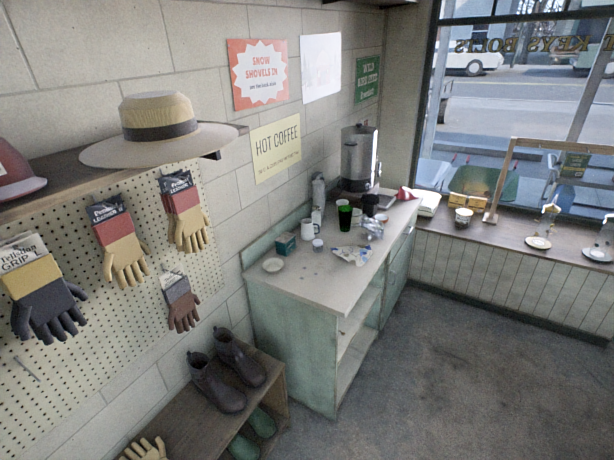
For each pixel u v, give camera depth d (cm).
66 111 83.5
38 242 75.3
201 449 124.5
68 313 87.7
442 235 243.0
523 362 213.2
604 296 205.8
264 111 149.8
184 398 142.7
